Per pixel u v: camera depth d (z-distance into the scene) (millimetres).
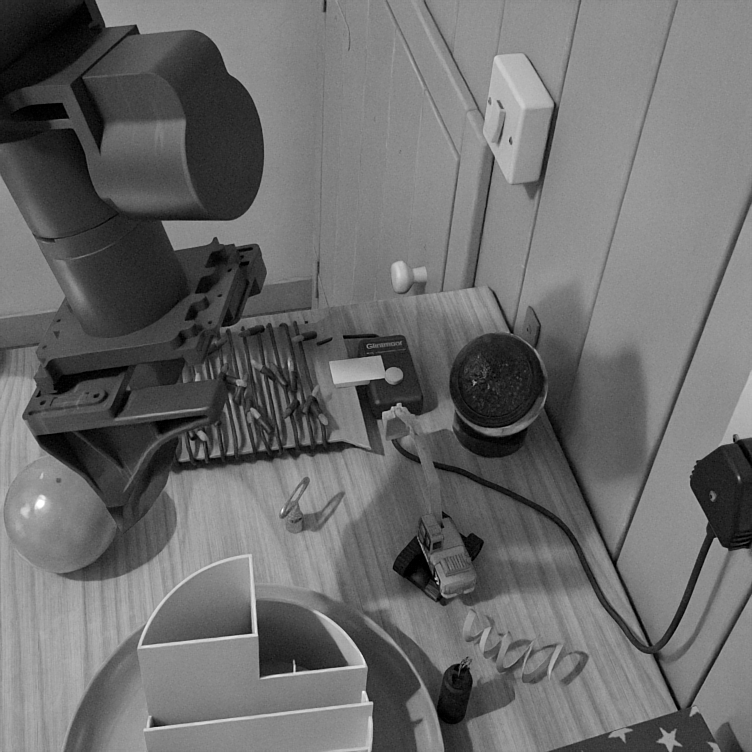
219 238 1934
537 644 760
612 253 755
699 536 685
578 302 827
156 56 419
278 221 1940
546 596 787
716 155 608
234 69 1707
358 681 664
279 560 794
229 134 441
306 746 677
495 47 936
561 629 769
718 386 639
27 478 735
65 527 724
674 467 707
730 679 669
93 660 733
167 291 512
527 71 843
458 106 1008
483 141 957
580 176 794
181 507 821
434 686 734
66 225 473
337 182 1635
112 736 692
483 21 955
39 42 454
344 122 1529
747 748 660
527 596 786
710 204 620
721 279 629
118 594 768
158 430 516
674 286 674
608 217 756
